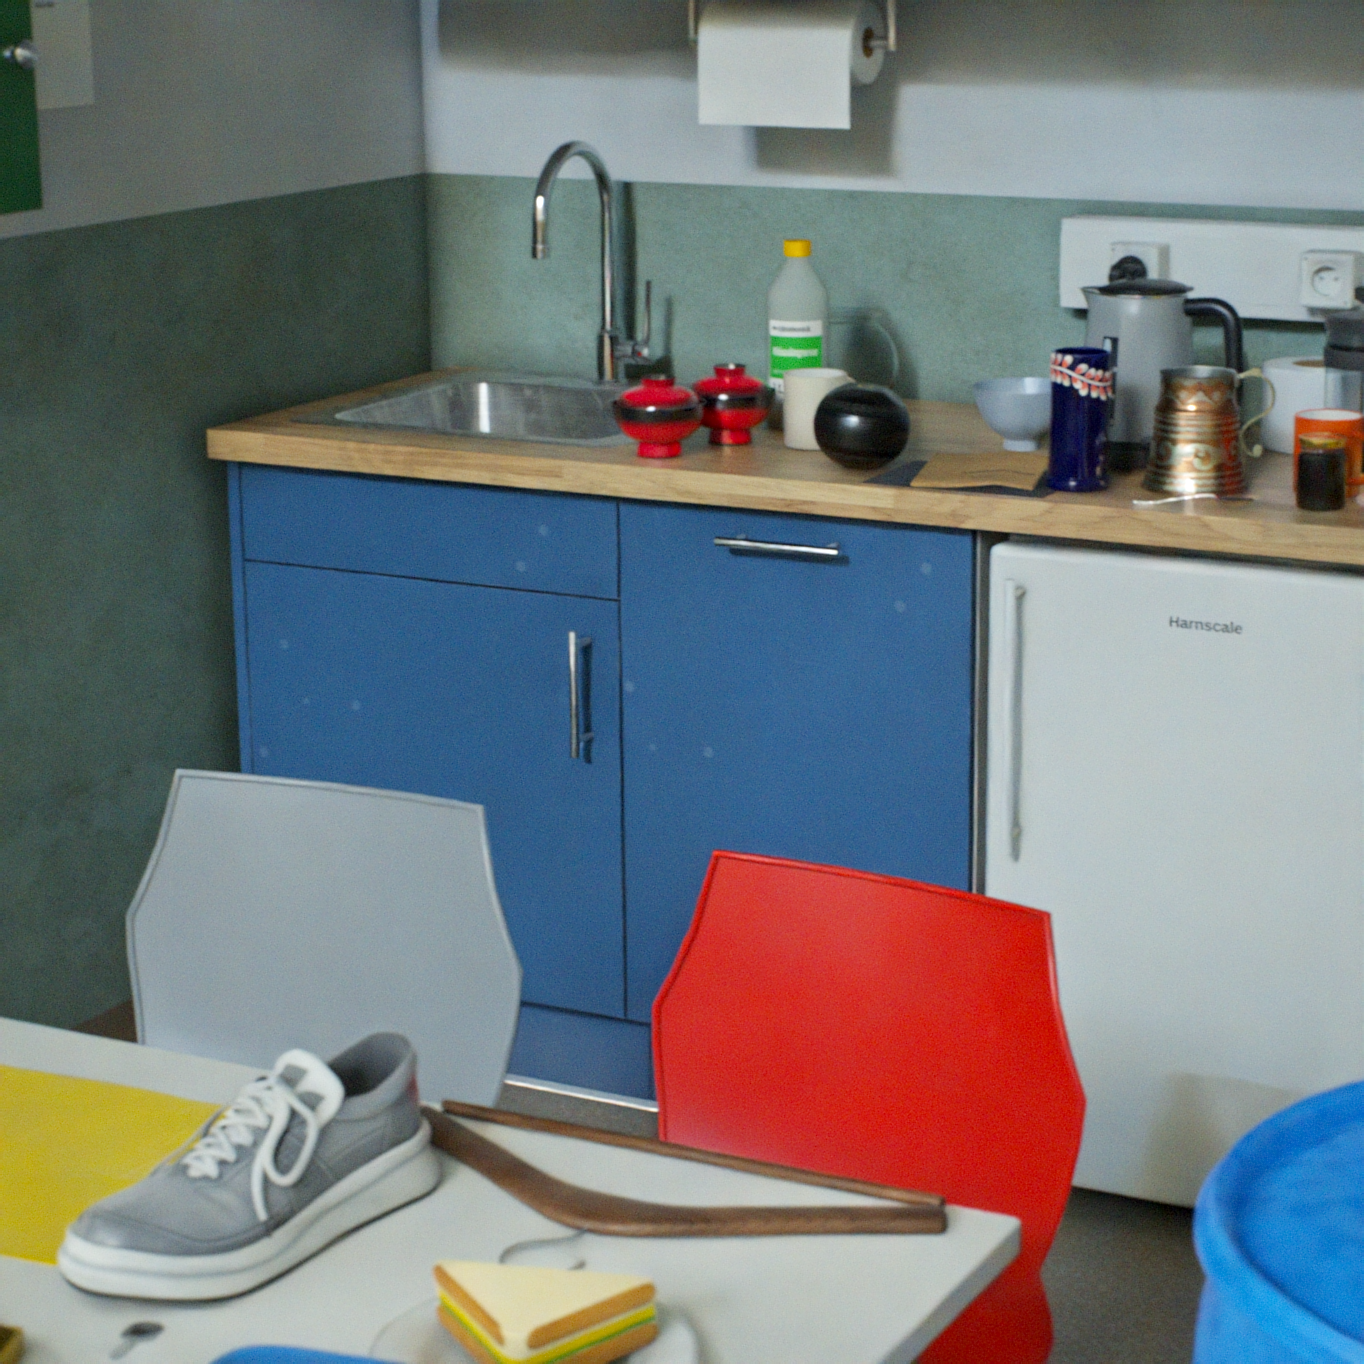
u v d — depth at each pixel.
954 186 4.321
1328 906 3.659
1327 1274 1.661
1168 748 3.708
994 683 3.794
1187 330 3.892
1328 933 3.667
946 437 4.116
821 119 4.198
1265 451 3.997
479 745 4.183
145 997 3.024
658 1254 2.099
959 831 3.879
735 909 2.728
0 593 3.945
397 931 2.932
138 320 4.134
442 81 4.660
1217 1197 1.748
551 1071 4.328
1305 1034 3.708
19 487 3.956
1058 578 3.725
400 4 4.602
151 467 4.192
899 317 4.403
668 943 4.114
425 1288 2.051
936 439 4.102
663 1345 1.933
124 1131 2.311
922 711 3.866
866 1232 2.119
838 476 3.853
